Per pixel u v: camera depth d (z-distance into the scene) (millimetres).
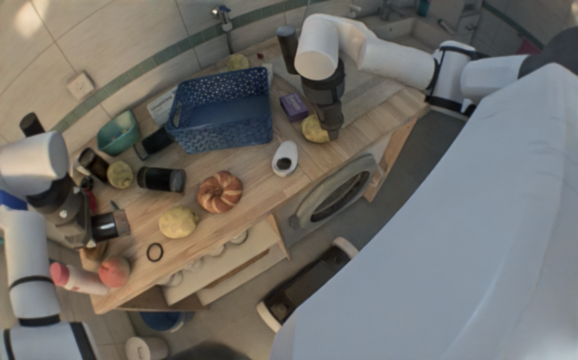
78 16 428
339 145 631
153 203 595
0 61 307
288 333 67
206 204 552
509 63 186
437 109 353
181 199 594
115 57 612
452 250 50
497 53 1105
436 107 352
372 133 642
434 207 71
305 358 50
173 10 616
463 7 964
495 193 52
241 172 617
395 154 1007
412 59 339
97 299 469
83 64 549
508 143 63
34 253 172
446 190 74
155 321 1068
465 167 75
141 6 541
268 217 849
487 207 51
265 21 842
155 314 1123
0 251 498
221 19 691
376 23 1033
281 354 61
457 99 320
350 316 56
